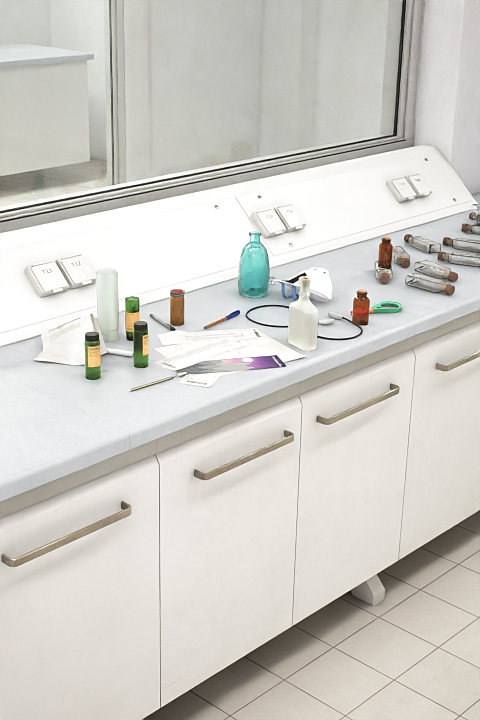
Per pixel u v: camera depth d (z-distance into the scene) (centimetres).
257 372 252.4
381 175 377.9
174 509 243.5
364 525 301.6
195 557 253.1
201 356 260.2
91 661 237.2
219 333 274.9
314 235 343.4
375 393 288.4
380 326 282.3
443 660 304.4
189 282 305.6
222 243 320.1
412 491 315.2
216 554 258.4
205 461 246.7
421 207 380.5
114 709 246.8
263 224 330.2
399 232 366.3
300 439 270.4
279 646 308.6
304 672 298.2
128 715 250.8
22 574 216.2
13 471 205.6
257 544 268.8
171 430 230.7
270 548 273.1
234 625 270.8
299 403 266.4
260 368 254.1
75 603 229.0
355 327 281.2
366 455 293.1
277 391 260.0
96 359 244.7
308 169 363.8
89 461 216.2
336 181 363.1
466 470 335.0
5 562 210.6
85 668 236.4
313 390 270.5
